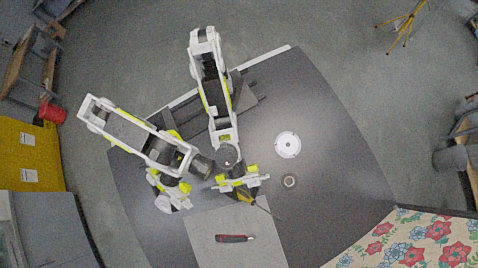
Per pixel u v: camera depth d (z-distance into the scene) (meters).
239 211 0.703
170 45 1.835
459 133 1.161
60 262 0.811
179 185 0.452
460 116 1.405
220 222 0.694
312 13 1.886
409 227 0.486
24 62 1.378
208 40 0.383
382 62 1.705
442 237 0.319
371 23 1.856
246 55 1.750
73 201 1.331
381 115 1.559
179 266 0.650
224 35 1.827
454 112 1.520
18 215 0.634
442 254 0.271
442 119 1.521
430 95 1.598
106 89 1.752
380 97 1.604
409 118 1.541
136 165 0.760
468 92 1.600
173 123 0.771
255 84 0.819
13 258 0.434
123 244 1.354
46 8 1.811
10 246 0.455
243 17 1.888
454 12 2.114
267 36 1.803
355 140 0.751
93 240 1.354
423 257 0.320
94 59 1.896
